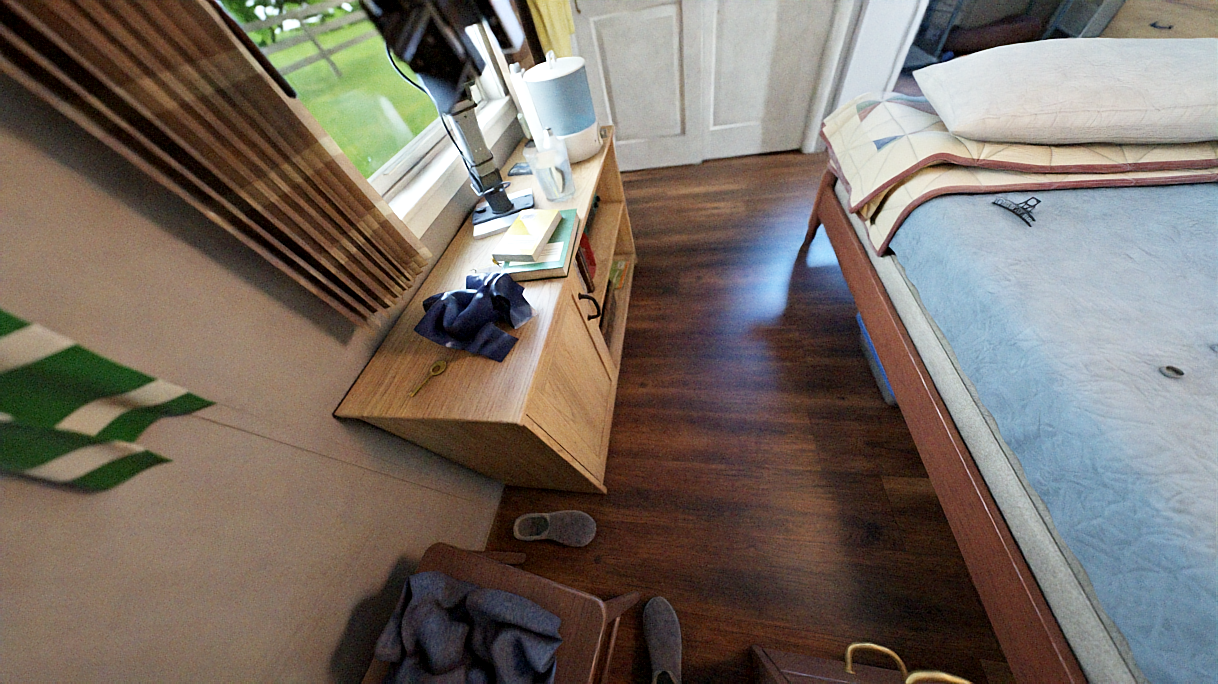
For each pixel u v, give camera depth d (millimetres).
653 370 1378
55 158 358
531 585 618
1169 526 432
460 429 651
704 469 1107
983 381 697
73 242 368
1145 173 768
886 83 1960
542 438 651
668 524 1026
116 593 391
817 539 942
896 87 2603
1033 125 758
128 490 400
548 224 795
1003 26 2603
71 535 363
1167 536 432
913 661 772
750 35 1812
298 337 576
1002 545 636
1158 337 556
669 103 2087
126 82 352
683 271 1717
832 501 992
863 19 1675
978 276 715
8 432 296
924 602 829
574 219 834
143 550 410
